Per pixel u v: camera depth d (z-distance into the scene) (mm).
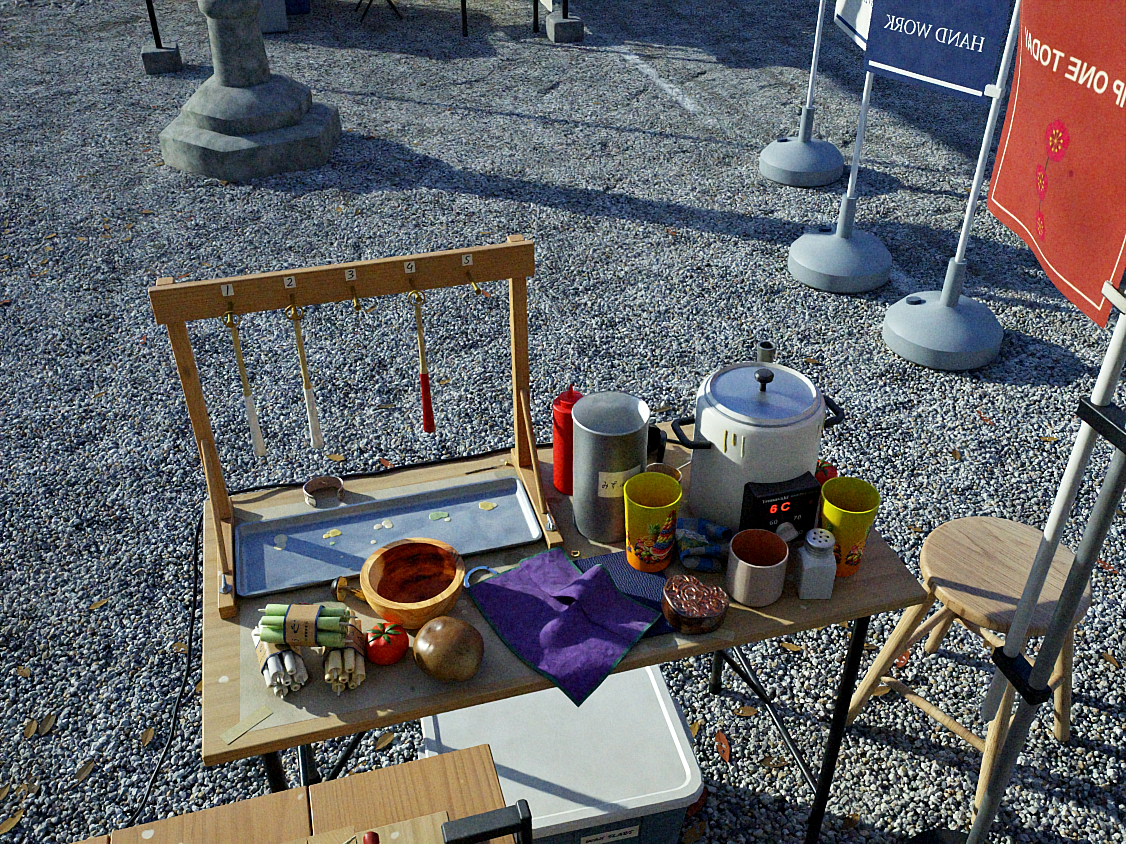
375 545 1510
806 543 1385
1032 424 2980
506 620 1379
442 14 7016
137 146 4888
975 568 1837
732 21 6855
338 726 1244
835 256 3630
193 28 6704
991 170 4636
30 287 3693
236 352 1324
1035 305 3577
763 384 1442
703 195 4421
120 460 2849
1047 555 1394
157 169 4636
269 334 3420
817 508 1581
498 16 6970
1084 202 1235
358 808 1037
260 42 4556
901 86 5679
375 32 6619
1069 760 2032
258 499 1600
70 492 2731
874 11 3126
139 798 1955
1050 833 1893
